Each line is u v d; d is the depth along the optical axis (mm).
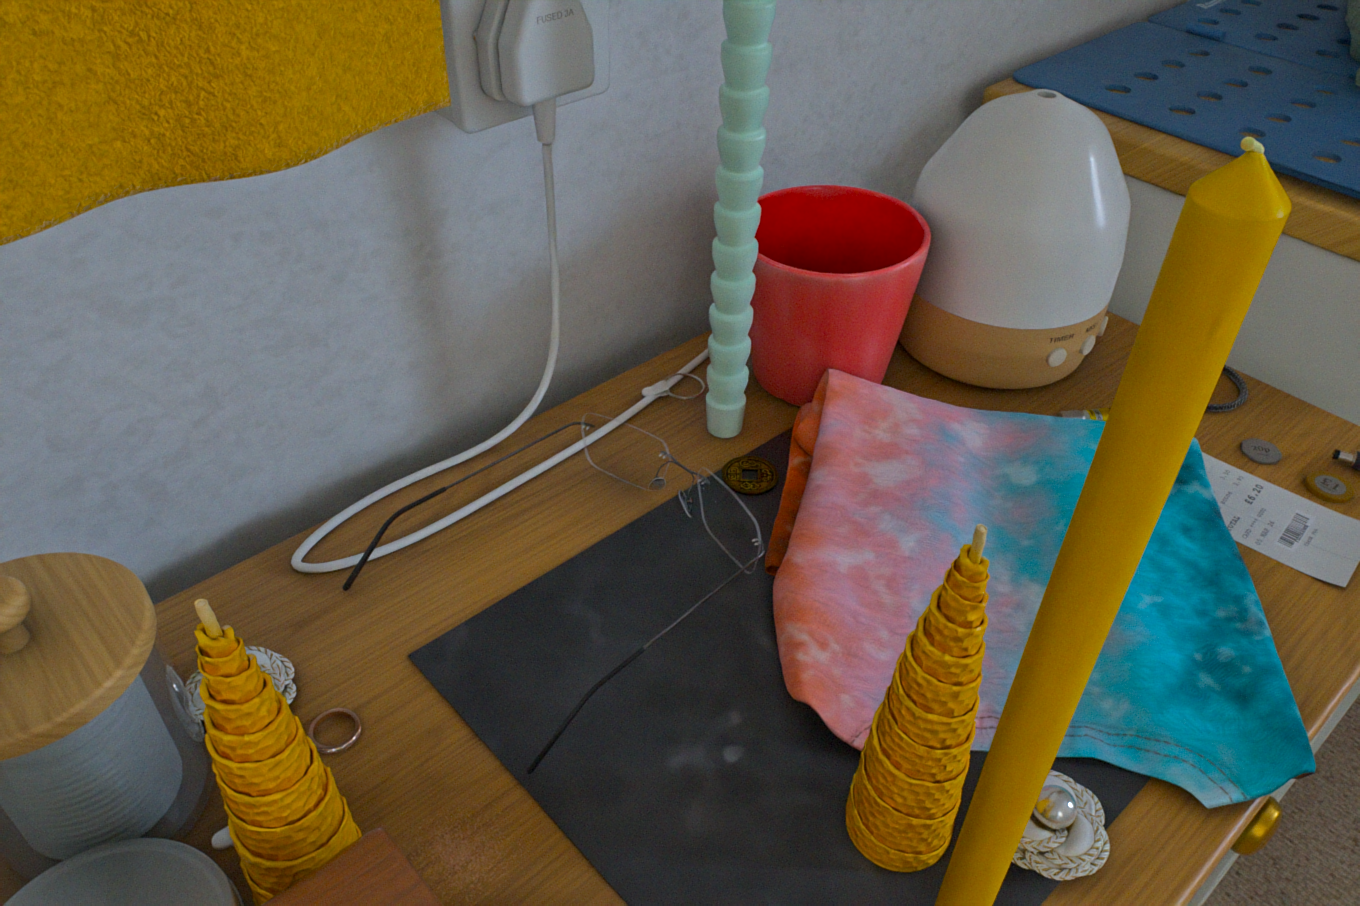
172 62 313
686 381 620
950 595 312
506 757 421
